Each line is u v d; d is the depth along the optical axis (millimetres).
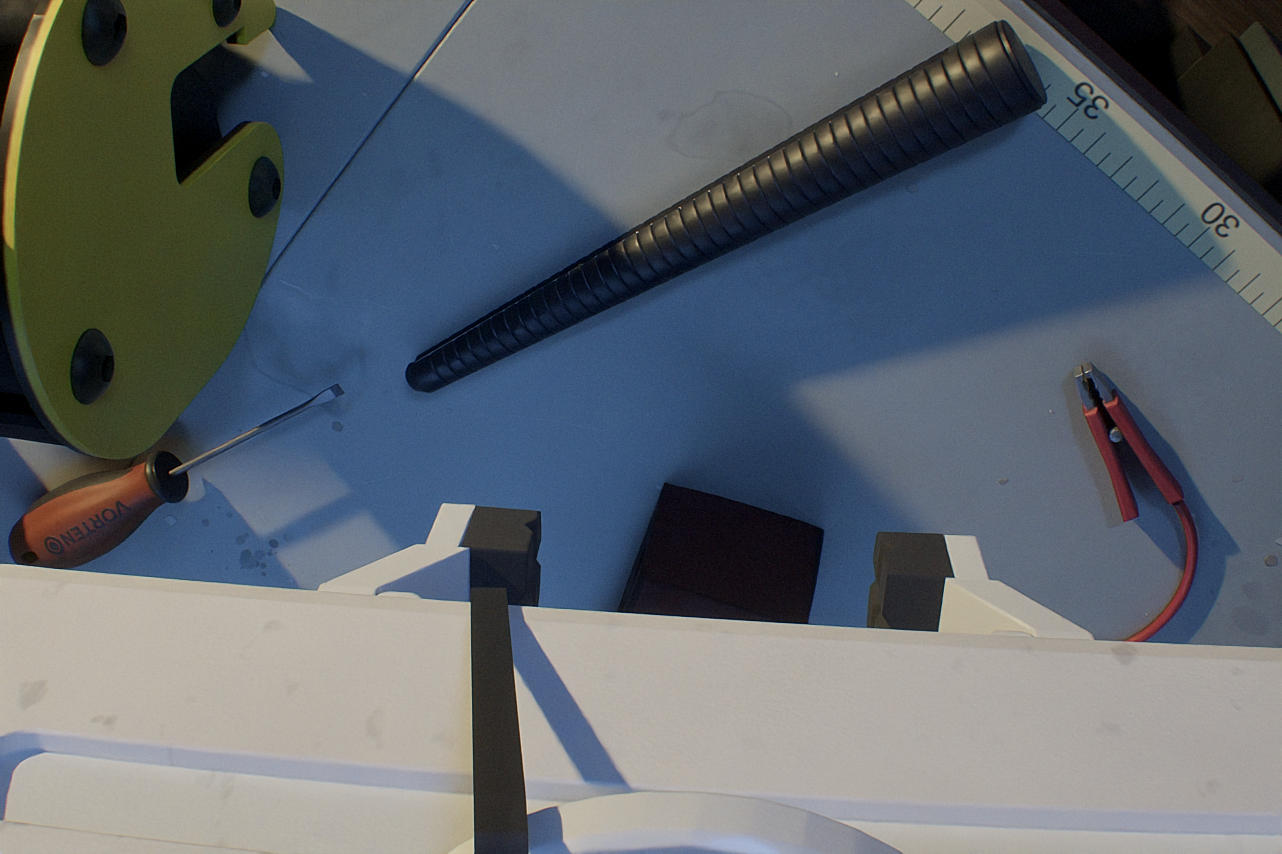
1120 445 461
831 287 453
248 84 452
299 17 439
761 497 491
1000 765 164
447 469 506
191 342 414
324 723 166
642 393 480
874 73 420
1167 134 414
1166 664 183
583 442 492
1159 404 453
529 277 468
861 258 447
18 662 173
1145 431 458
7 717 163
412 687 173
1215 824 157
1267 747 167
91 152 344
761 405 476
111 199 357
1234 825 157
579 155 446
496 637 175
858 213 440
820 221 444
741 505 491
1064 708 174
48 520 516
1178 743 168
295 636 182
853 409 471
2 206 315
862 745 167
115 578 193
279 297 486
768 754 164
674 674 178
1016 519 480
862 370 464
